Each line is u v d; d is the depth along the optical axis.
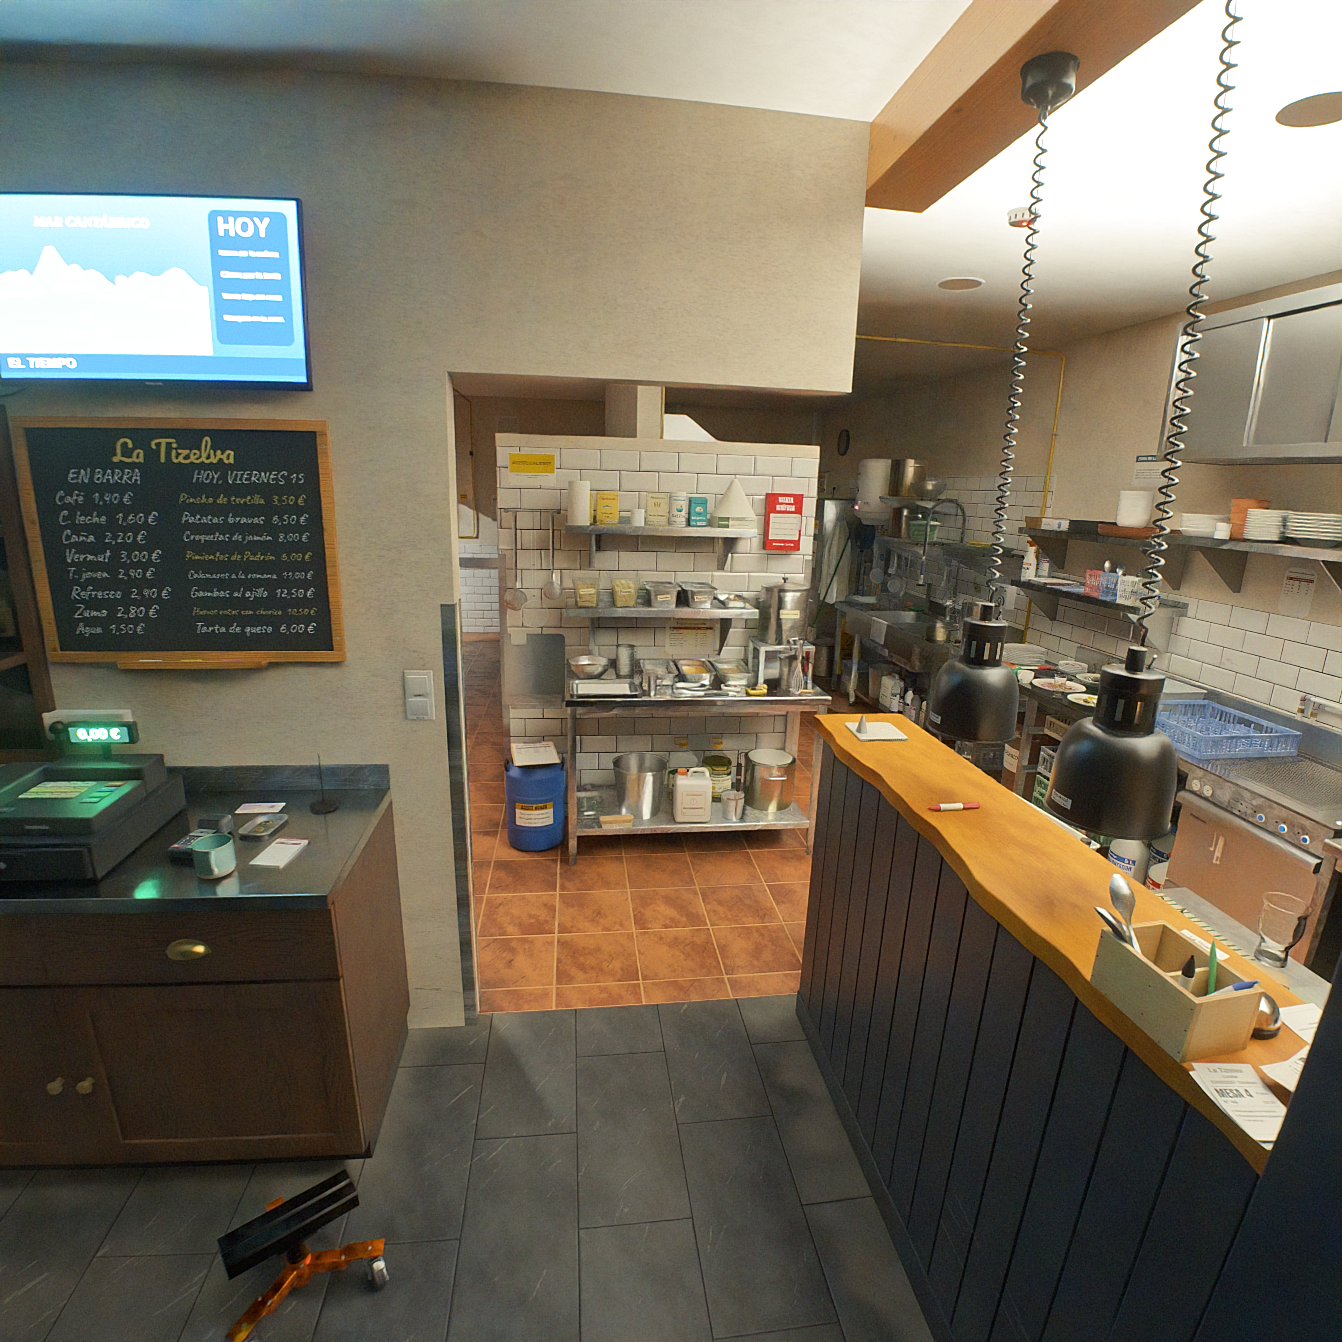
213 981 1.681
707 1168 1.970
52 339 1.725
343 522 2.007
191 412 1.880
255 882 1.659
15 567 1.884
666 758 4.110
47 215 1.654
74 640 1.971
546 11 1.492
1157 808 1.131
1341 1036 0.618
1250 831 2.481
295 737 2.143
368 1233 1.742
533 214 1.872
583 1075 2.285
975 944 1.428
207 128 1.716
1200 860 2.734
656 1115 2.143
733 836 3.948
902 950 1.758
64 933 1.586
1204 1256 0.863
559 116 1.819
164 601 1.979
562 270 1.918
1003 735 1.585
